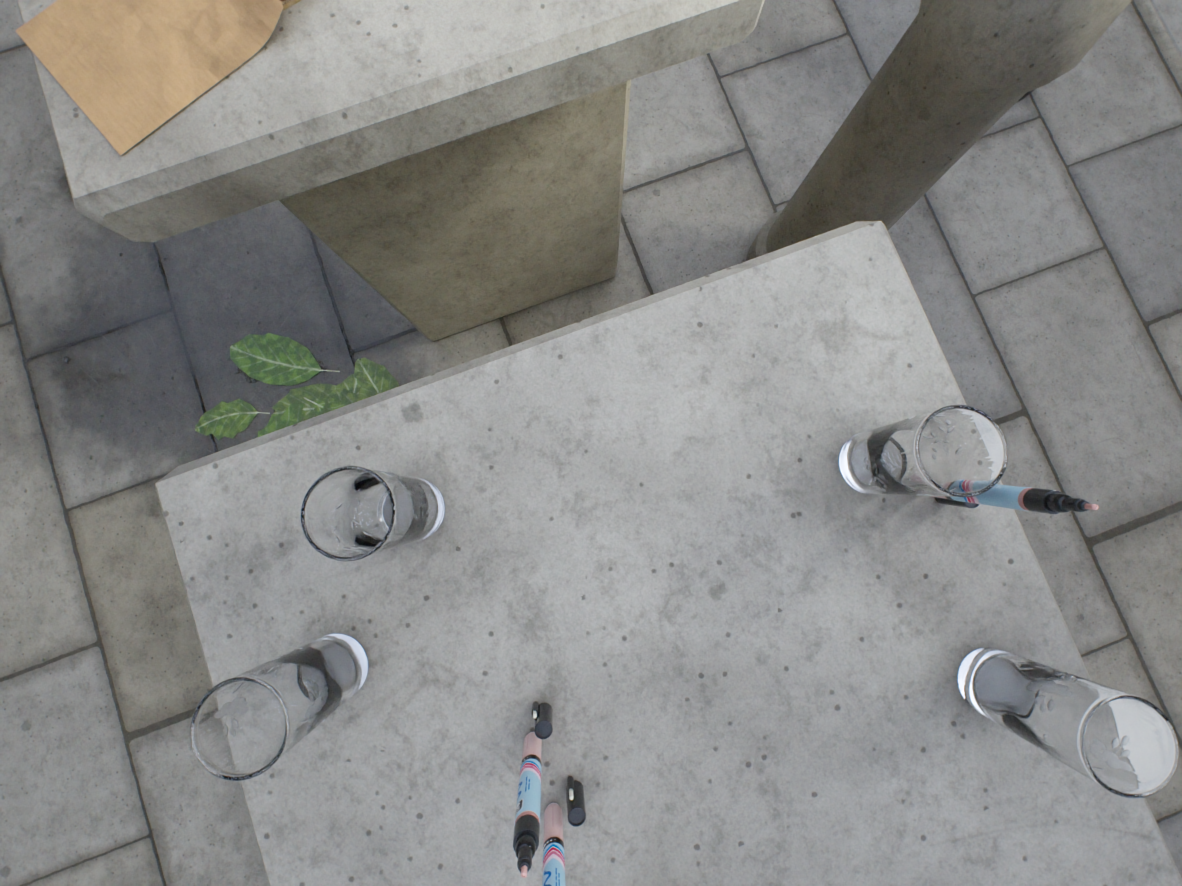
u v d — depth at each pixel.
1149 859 0.361
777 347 0.398
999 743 0.368
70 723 1.124
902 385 0.395
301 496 0.384
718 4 0.440
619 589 0.378
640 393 0.394
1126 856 0.361
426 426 0.390
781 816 0.362
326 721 0.367
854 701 0.371
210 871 1.094
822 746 0.368
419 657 0.372
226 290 1.228
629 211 1.255
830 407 0.393
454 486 0.385
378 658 0.372
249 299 1.226
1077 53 0.548
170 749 1.119
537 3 0.428
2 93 1.278
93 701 1.129
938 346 0.403
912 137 0.693
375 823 0.360
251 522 0.382
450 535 0.382
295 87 0.419
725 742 0.367
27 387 1.201
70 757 1.116
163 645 1.142
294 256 1.238
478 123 0.469
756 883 0.358
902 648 0.375
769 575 0.380
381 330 1.220
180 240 1.241
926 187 0.798
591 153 0.761
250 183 0.441
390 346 1.216
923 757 0.367
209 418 1.194
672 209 1.256
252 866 1.096
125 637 1.143
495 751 0.366
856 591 0.379
